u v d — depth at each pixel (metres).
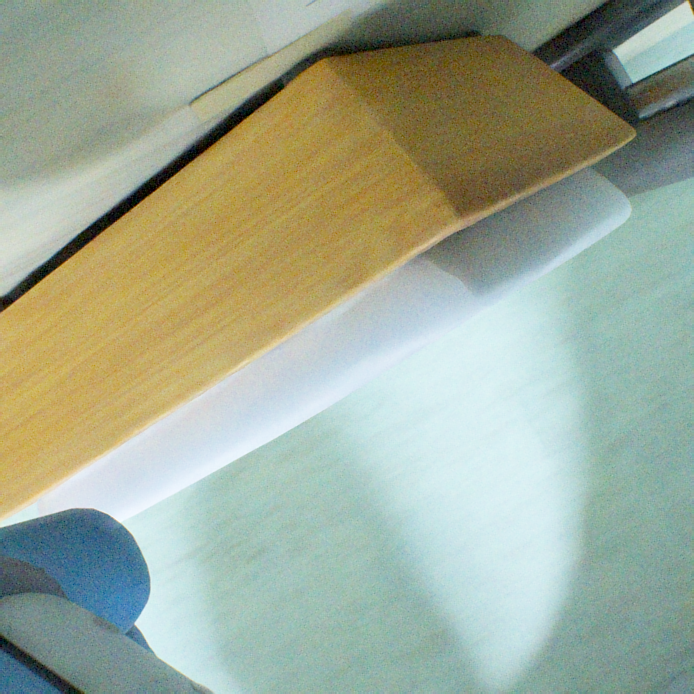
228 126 0.221
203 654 0.535
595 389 0.517
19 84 0.143
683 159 0.330
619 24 0.328
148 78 0.168
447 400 0.522
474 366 0.521
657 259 0.513
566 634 0.522
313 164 0.200
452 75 0.227
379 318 0.202
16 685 0.082
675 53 0.510
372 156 0.194
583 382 0.517
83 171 0.194
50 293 0.237
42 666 0.082
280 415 0.215
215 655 0.534
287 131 0.203
